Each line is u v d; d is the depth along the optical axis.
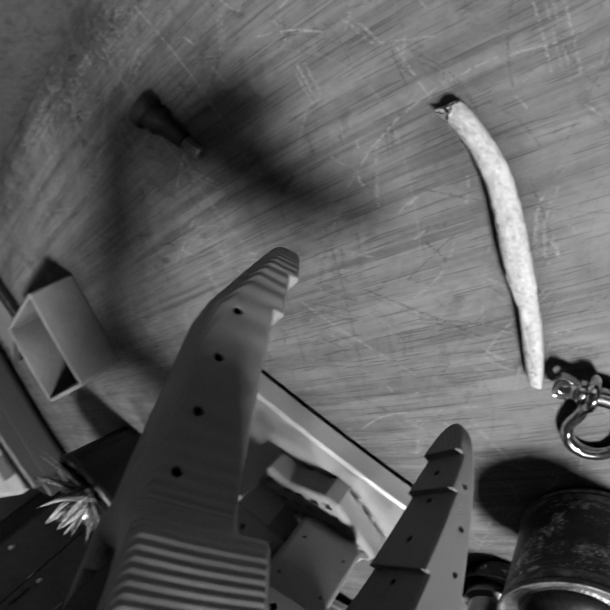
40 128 0.285
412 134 0.160
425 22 0.137
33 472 0.558
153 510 0.050
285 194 0.202
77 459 0.351
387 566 0.081
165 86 0.209
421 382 0.209
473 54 0.135
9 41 0.223
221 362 0.069
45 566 2.550
